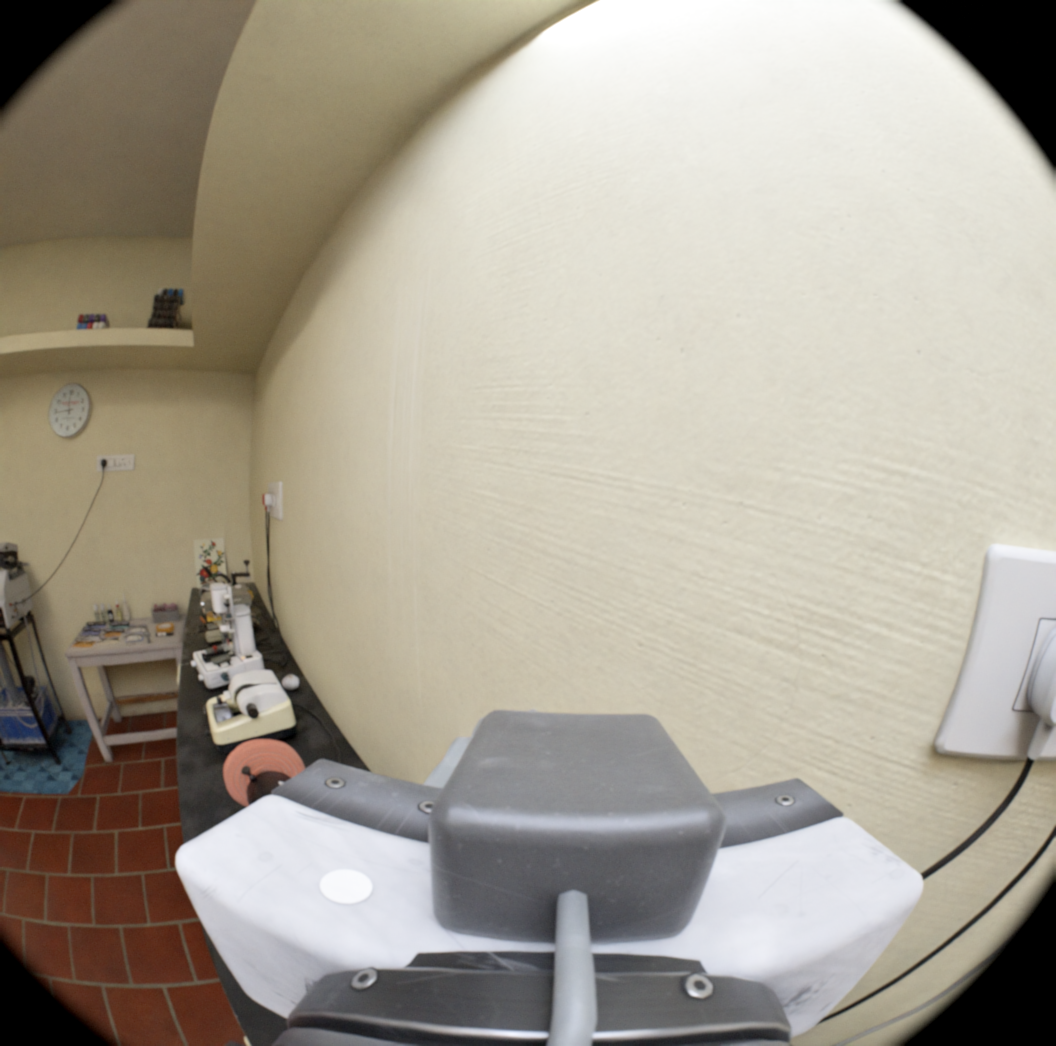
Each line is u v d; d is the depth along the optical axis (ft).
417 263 1.375
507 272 0.983
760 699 0.553
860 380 0.404
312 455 2.514
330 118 1.238
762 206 0.451
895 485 0.379
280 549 3.729
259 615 4.878
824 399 0.459
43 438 3.165
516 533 1.011
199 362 5.036
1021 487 0.181
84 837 1.496
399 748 1.714
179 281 4.648
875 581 0.409
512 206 0.946
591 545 0.838
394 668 1.639
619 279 0.724
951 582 0.298
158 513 5.193
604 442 0.798
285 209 2.057
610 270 0.737
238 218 1.971
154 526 5.147
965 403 0.257
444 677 1.321
